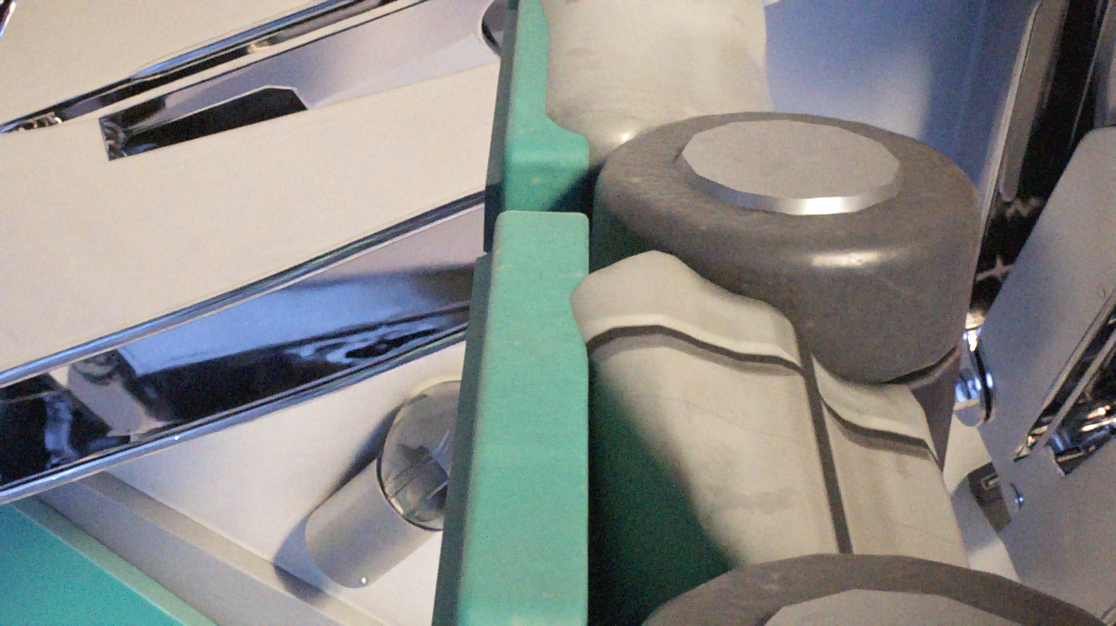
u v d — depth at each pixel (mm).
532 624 53
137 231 185
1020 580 327
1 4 210
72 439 201
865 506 65
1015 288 298
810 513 60
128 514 310
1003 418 318
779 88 280
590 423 67
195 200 184
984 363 319
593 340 67
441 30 189
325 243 175
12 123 201
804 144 79
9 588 306
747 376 67
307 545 326
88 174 191
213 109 213
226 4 196
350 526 318
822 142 79
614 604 67
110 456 197
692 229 74
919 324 74
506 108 93
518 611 54
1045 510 308
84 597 314
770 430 64
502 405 63
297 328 196
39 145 196
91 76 199
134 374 201
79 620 319
